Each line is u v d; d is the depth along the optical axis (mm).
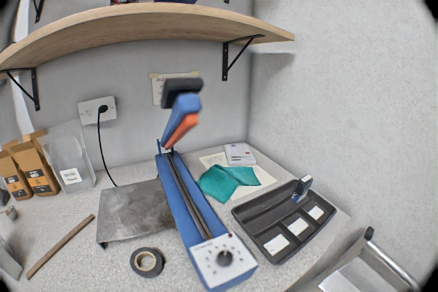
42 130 280
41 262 105
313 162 423
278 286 179
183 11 209
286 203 365
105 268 181
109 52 344
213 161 555
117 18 175
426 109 89
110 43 324
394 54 131
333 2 207
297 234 274
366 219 253
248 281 196
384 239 182
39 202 255
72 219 258
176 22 258
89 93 364
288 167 523
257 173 492
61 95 311
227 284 152
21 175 219
